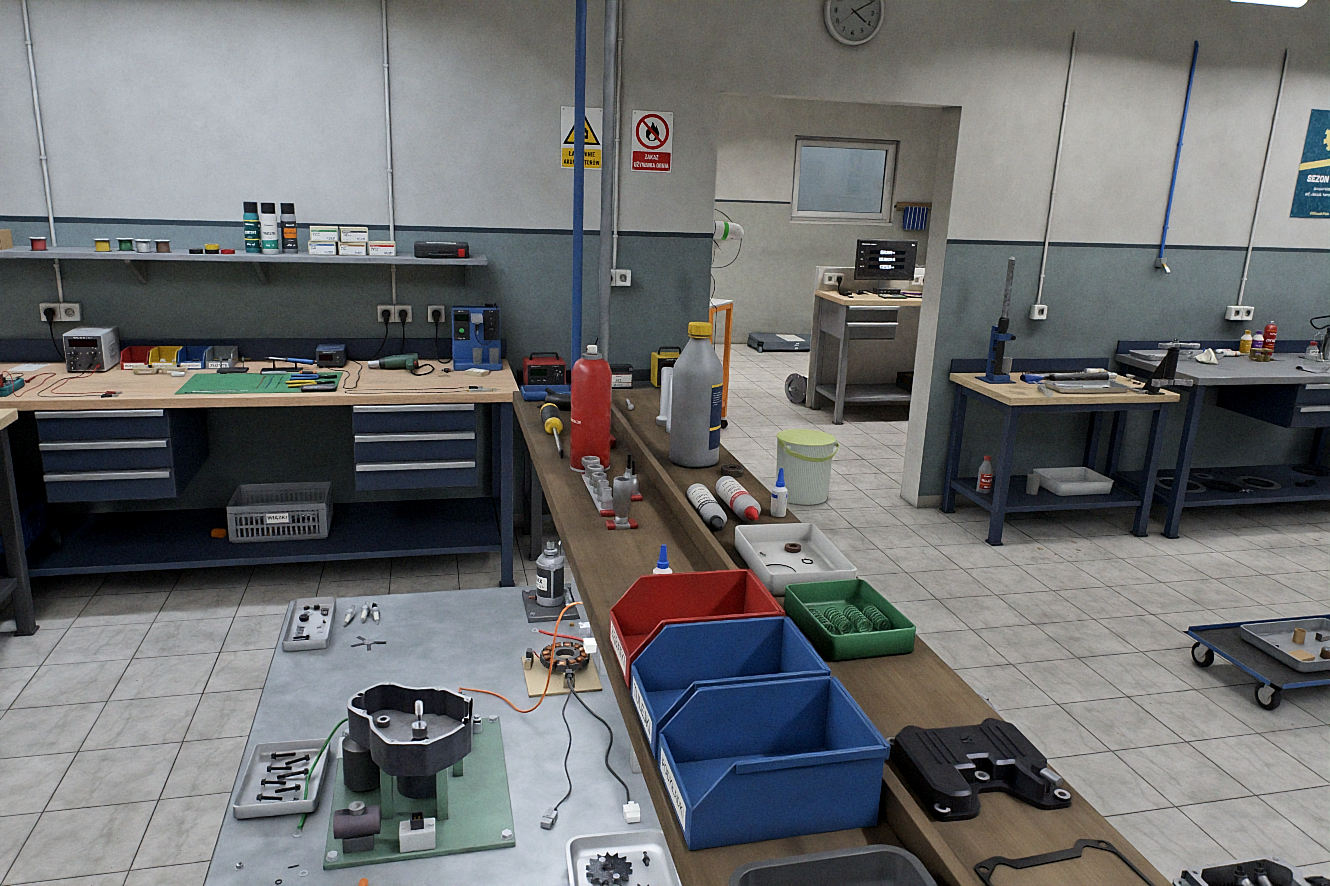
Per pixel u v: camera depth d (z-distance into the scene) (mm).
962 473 5604
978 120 5051
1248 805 3020
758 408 7768
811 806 729
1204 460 6000
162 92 4136
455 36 4350
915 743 822
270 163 4308
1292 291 5818
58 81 4035
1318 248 5779
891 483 6022
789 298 10582
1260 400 5463
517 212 4619
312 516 4466
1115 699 3609
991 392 4992
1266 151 5515
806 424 7340
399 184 4460
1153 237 5489
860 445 6835
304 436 4660
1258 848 2825
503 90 4459
